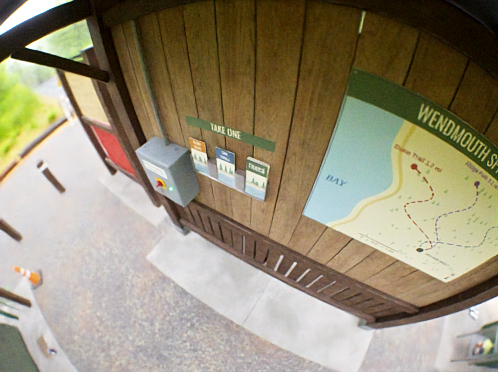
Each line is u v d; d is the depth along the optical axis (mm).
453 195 379
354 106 435
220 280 1910
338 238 859
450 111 270
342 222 767
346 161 568
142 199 2591
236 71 553
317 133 565
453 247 464
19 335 1104
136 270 1965
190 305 1749
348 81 398
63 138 4002
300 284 1546
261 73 517
